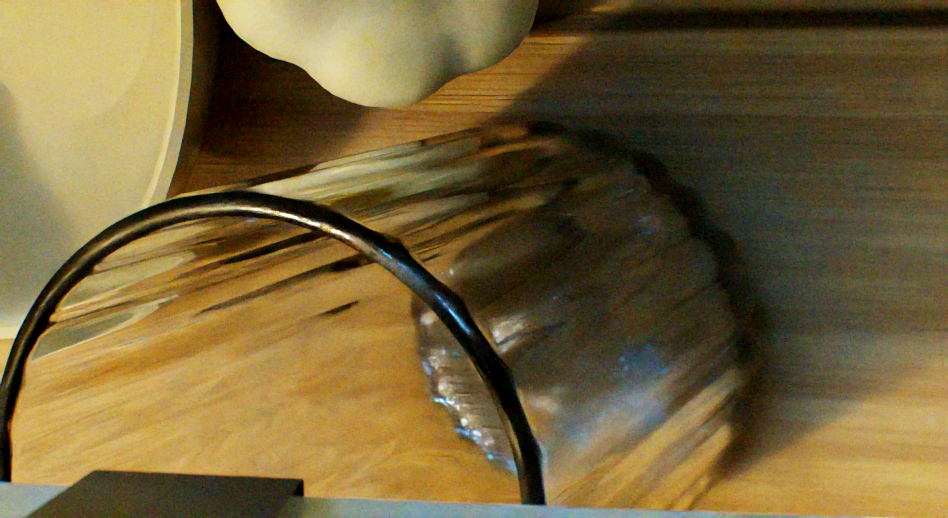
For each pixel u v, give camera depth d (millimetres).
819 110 280
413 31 268
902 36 274
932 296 278
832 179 281
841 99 279
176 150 281
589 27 291
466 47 273
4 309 299
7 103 324
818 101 280
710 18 284
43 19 320
